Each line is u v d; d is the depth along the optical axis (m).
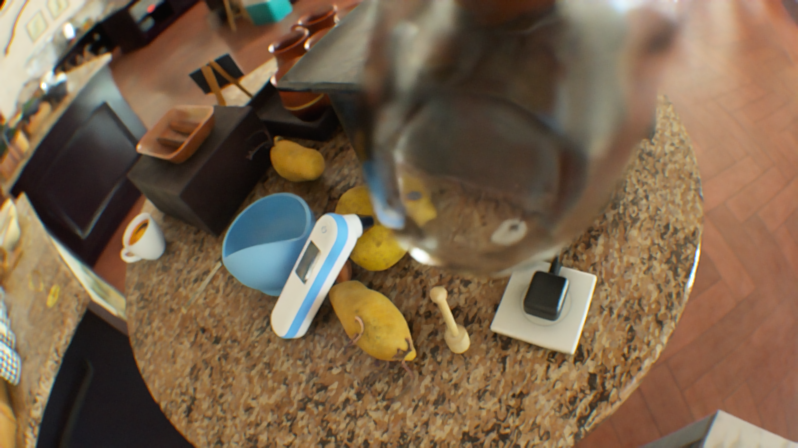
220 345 0.460
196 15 4.909
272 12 3.326
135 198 2.358
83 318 0.624
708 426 0.355
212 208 0.544
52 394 0.542
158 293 0.541
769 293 1.015
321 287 0.403
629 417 1.009
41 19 4.566
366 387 0.388
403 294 0.438
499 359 0.370
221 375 0.435
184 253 0.572
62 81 1.710
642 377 0.324
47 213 1.772
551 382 0.343
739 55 1.718
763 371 0.881
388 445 0.348
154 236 0.557
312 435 0.371
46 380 0.504
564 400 0.329
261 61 2.966
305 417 0.384
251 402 0.407
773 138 1.341
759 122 1.419
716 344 1.020
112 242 2.217
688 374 1.009
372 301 0.374
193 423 0.405
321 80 0.380
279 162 0.554
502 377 0.359
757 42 1.752
